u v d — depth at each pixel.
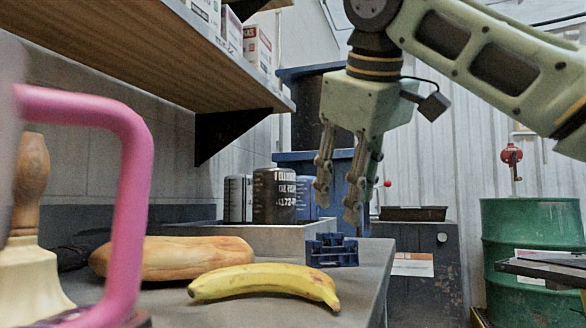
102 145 0.757
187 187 1.041
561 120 0.278
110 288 0.165
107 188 0.765
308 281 0.343
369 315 0.309
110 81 0.785
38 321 0.235
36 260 0.290
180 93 0.877
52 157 0.651
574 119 0.273
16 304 0.277
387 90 0.369
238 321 0.291
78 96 0.161
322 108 0.421
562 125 0.283
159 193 0.924
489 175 3.020
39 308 0.284
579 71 0.267
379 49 0.364
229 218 0.848
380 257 0.625
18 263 0.283
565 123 0.280
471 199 3.045
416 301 2.481
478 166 3.053
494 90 0.304
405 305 2.501
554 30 2.986
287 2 1.080
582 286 1.214
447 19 0.322
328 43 3.190
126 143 0.174
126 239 0.168
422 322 2.457
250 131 1.483
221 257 0.432
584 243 2.281
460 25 0.317
